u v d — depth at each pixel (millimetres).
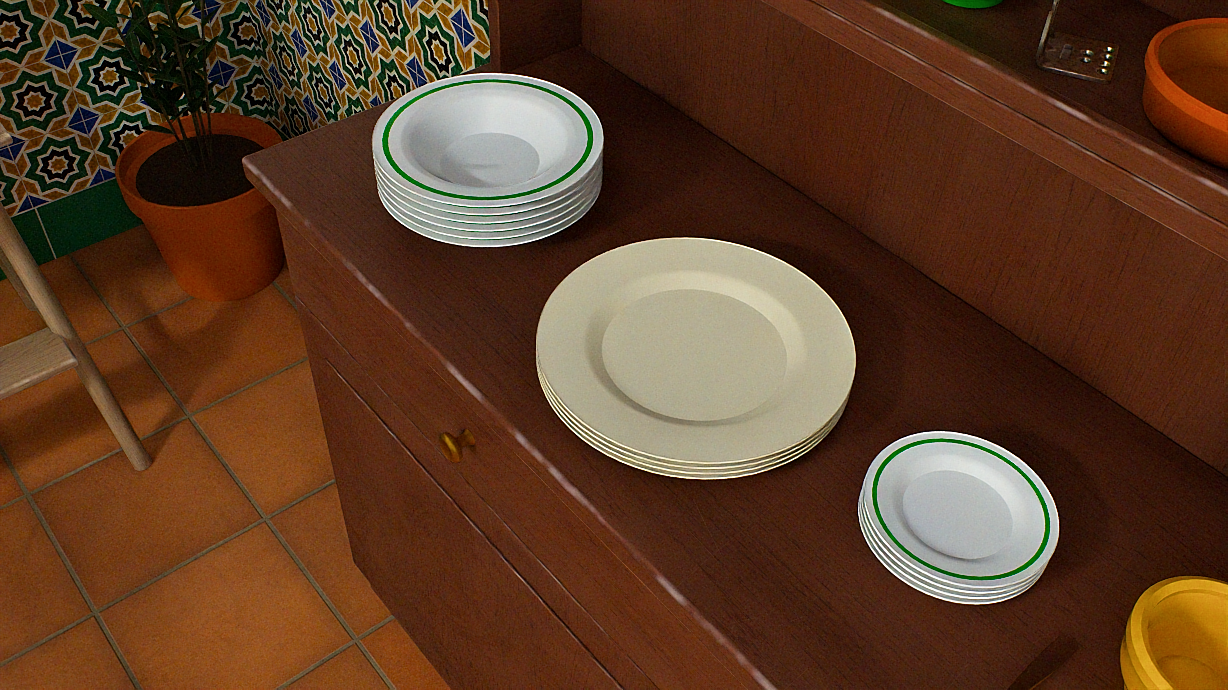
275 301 2321
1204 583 781
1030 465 953
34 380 1723
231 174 2206
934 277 1120
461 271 1105
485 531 1196
